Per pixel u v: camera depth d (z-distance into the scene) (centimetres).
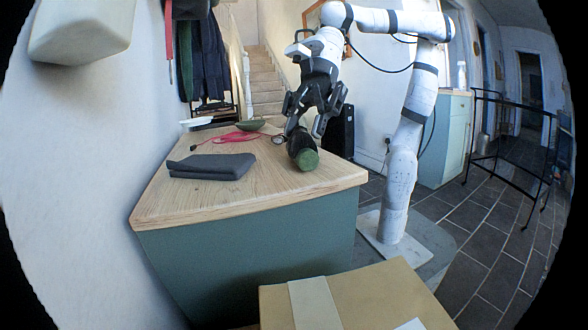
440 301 53.2
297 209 29.6
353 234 35.3
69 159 12.6
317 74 37.9
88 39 8.5
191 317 28.1
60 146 11.1
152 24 43.5
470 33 166.3
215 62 109.4
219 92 117.5
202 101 294.5
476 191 125.2
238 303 30.6
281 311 18.1
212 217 24.6
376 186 166.4
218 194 27.6
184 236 24.6
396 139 58.3
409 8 124.4
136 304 16.7
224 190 28.7
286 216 29.2
